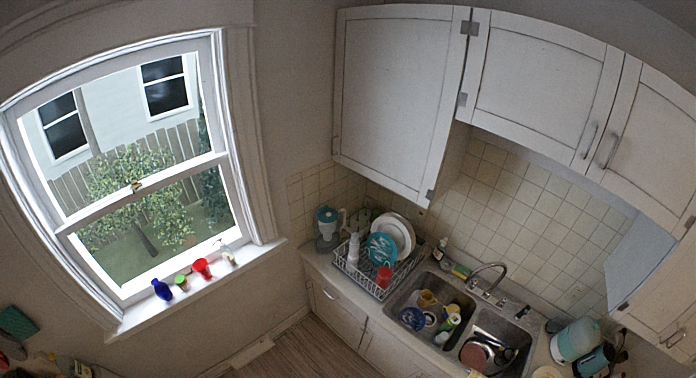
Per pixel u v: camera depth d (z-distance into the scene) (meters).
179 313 0.828
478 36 0.476
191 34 0.467
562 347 0.605
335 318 1.414
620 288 0.376
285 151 0.954
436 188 0.826
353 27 0.754
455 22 0.500
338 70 0.902
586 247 0.639
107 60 0.354
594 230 0.597
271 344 1.495
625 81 0.224
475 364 0.855
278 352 1.482
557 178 0.689
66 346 0.323
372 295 1.060
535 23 0.345
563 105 0.390
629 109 0.241
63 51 0.189
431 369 0.821
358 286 1.091
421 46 0.617
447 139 0.697
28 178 0.232
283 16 0.642
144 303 0.676
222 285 0.987
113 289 0.571
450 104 0.637
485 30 0.453
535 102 0.448
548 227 0.777
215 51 0.559
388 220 1.168
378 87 0.809
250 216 0.950
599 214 0.566
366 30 0.724
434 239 1.298
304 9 0.678
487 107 0.559
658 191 0.215
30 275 0.221
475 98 0.571
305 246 1.318
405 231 1.107
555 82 0.383
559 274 0.772
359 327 1.172
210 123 0.736
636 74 0.190
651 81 0.159
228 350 1.227
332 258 1.255
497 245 1.016
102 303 0.489
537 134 0.474
